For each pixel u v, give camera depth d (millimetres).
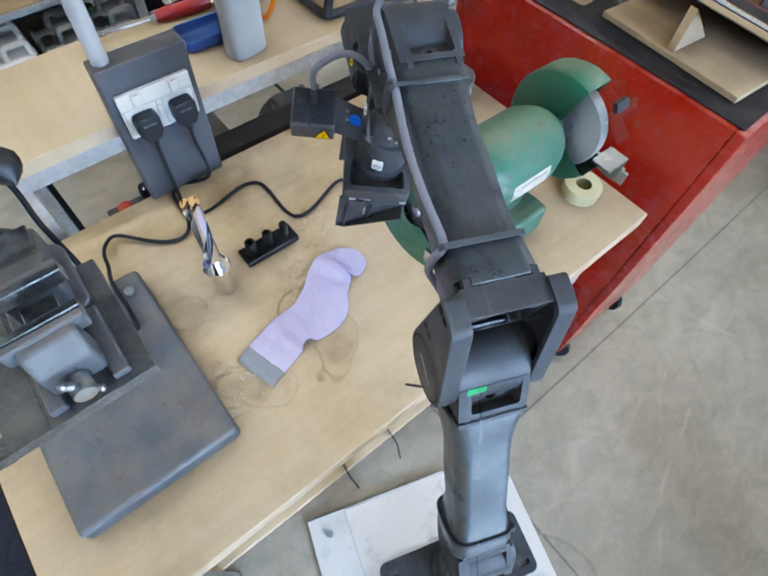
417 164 337
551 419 1511
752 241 1922
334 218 871
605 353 1636
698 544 1337
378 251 837
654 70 836
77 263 540
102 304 469
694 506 1390
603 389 1569
